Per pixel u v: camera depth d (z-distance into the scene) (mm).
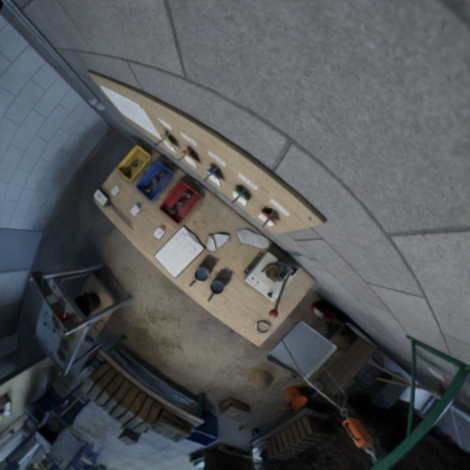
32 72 533
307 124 196
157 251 1132
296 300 1120
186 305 1944
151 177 1157
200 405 1613
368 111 115
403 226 191
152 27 141
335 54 86
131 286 1948
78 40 209
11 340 1613
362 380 1870
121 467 1577
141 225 1141
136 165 1153
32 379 1166
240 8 82
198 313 1940
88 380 1027
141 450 1706
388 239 244
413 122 83
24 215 1453
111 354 1680
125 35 170
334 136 180
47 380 1769
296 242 746
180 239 1133
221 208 1150
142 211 1143
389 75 68
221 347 1916
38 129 1039
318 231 473
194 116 381
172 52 192
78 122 1517
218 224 1145
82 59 333
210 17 104
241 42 129
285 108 196
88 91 710
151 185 1154
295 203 398
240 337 1926
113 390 1120
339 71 100
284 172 349
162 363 1890
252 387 1844
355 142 162
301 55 109
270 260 1060
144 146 1174
